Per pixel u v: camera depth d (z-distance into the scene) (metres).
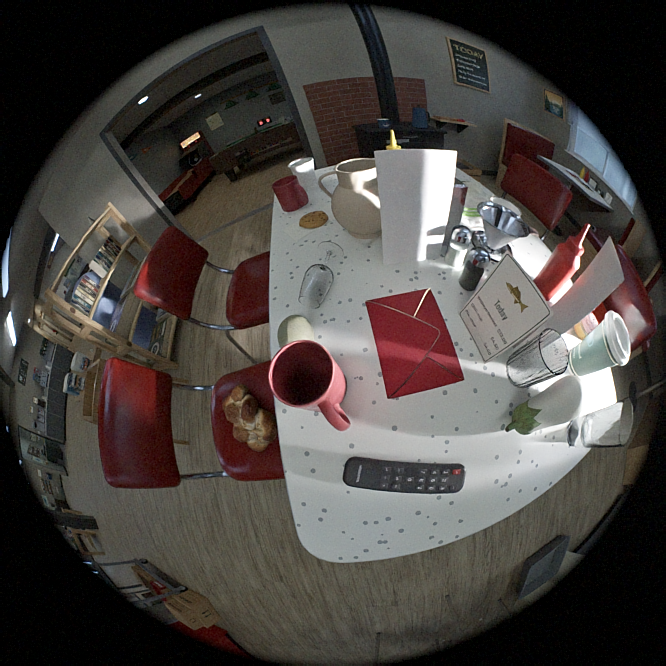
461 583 0.345
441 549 0.543
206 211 2.725
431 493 0.201
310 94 0.915
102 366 0.642
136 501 0.893
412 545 0.176
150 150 2.217
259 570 0.619
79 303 0.590
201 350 1.380
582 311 0.135
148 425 0.414
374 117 1.187
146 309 1.575
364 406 0.289
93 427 1.423
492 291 0.227
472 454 0.219
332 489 0.245
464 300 0.320
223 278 1.671
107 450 0.250
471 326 0.286
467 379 0.267
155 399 0.476
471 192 0.411
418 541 0.177
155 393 0.485
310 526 0.221
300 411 0.305
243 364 1.243
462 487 0.192
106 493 0.931
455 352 0.288
